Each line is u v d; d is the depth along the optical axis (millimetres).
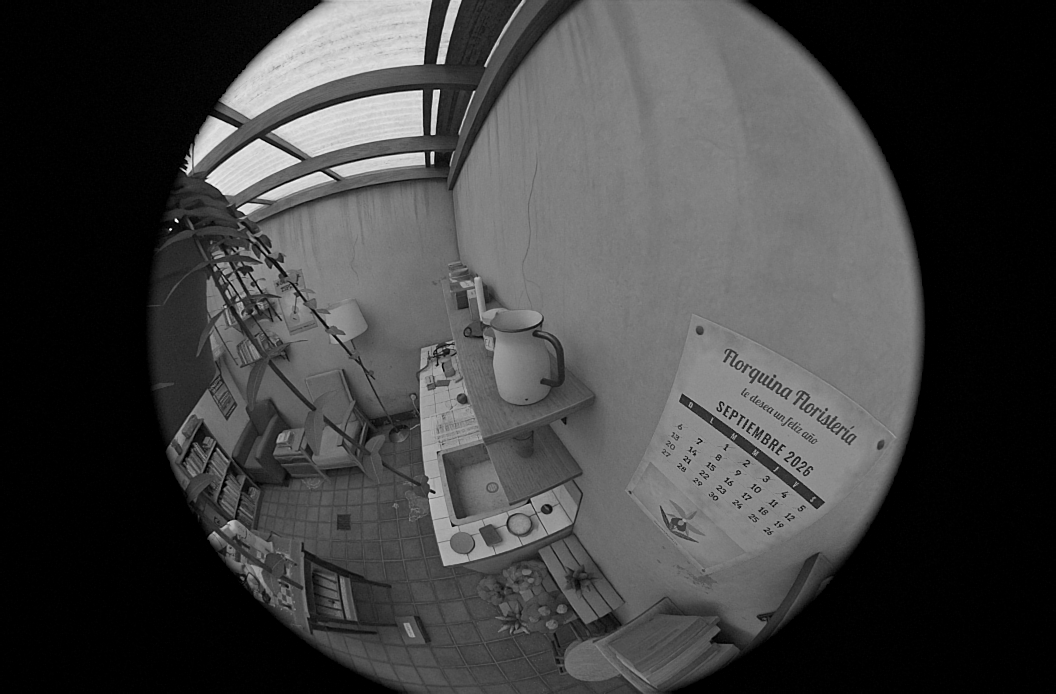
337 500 1170
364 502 1263
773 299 104
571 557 605
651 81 111
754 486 111
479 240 993
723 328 152
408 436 2109
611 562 434
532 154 368
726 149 95
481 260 1041
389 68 269
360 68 224
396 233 1648
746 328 131
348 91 250
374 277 1695
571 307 394
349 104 395
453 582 797
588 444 446
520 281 604
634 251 233
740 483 128
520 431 335
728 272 138
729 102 65
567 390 398
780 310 99
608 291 294
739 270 127
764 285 109
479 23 200
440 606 581
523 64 264
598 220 271
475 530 655
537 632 459
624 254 248
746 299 127
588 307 346
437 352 2016
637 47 89
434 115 754
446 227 1828
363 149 758
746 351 133
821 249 55
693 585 139
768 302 109
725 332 151
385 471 1643
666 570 213
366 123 608
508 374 344
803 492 54
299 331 1445
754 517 98
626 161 195
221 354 727
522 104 333
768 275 104
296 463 1140
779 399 102
